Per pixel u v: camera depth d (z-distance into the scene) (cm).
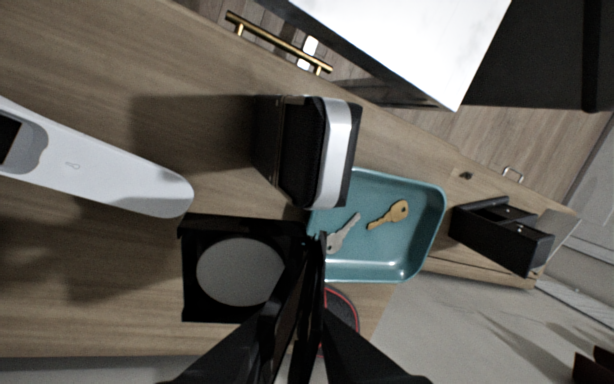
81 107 19.4
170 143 22.2
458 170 82.1
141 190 20.0
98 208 21.8
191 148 22.8
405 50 32.6
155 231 23.9
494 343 62.8
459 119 138.2
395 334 51.5
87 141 17.2
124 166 18.8
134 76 20.0
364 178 28.8
